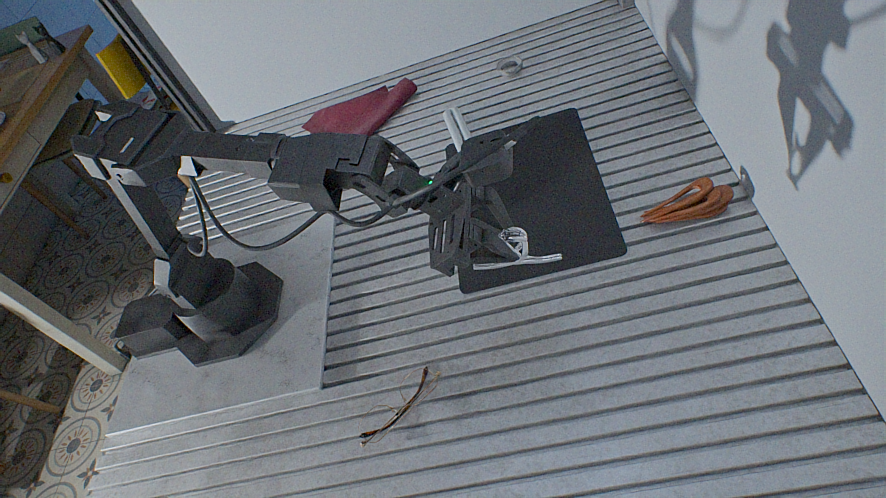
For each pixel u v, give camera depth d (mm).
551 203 981
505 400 789
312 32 1335
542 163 1048
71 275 2615
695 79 981
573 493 689
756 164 807
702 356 740
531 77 1224
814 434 647
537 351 819
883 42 470
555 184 1006
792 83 641
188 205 1338
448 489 743
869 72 499
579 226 931
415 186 620
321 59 1386
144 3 1267
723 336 748
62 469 1922
